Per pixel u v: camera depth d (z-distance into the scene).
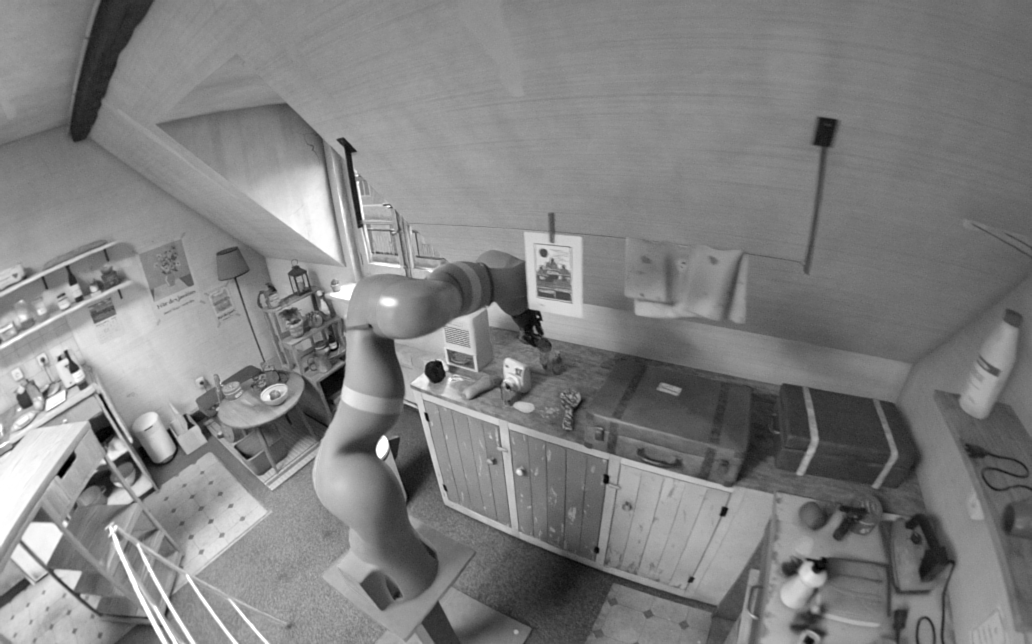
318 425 2.702
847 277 0.889
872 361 1.202
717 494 1.149
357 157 1.206
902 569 0.607
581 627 1.401
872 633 0.535
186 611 1.328
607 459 1.321
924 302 0.801
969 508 0.551
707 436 1.058
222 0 0.630
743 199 0.821
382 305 0.755
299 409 2.392
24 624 0.863
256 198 1.885
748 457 1.142
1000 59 0.241
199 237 2.565
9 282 1.262
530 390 1.584
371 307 0.769
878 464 0.887
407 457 2.410
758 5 0.414
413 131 1.001
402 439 2.563
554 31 0.599
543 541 1.756
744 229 0.915
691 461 1.084
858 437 0.938
